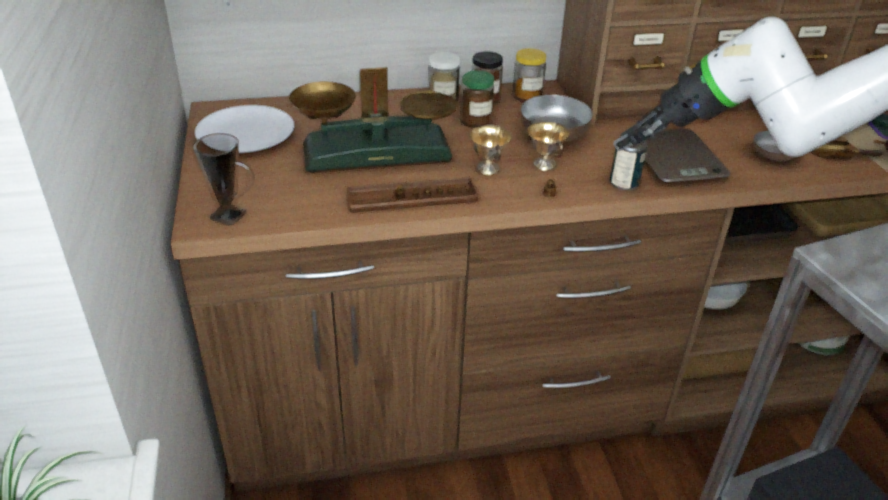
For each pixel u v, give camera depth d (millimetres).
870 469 2210
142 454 1129
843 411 1954
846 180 1749
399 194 1619
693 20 1795
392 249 1641
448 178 1705
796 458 2051
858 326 1407
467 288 1749
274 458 1972
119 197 1202
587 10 1851
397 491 2112
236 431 1885
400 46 1996
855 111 1213
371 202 1613
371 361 1829
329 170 1717
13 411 1034
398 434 2009
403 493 2107
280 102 1970
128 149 1295
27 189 845
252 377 1786
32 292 927
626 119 1950
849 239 1540
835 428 1993
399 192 1618
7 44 785
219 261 1574
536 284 1783
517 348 1900
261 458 1962
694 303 1927
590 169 1753
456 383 1934
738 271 1924
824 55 1880
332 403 1890
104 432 1090
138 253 1297
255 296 1646
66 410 1051
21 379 1004
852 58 1943
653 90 1922
